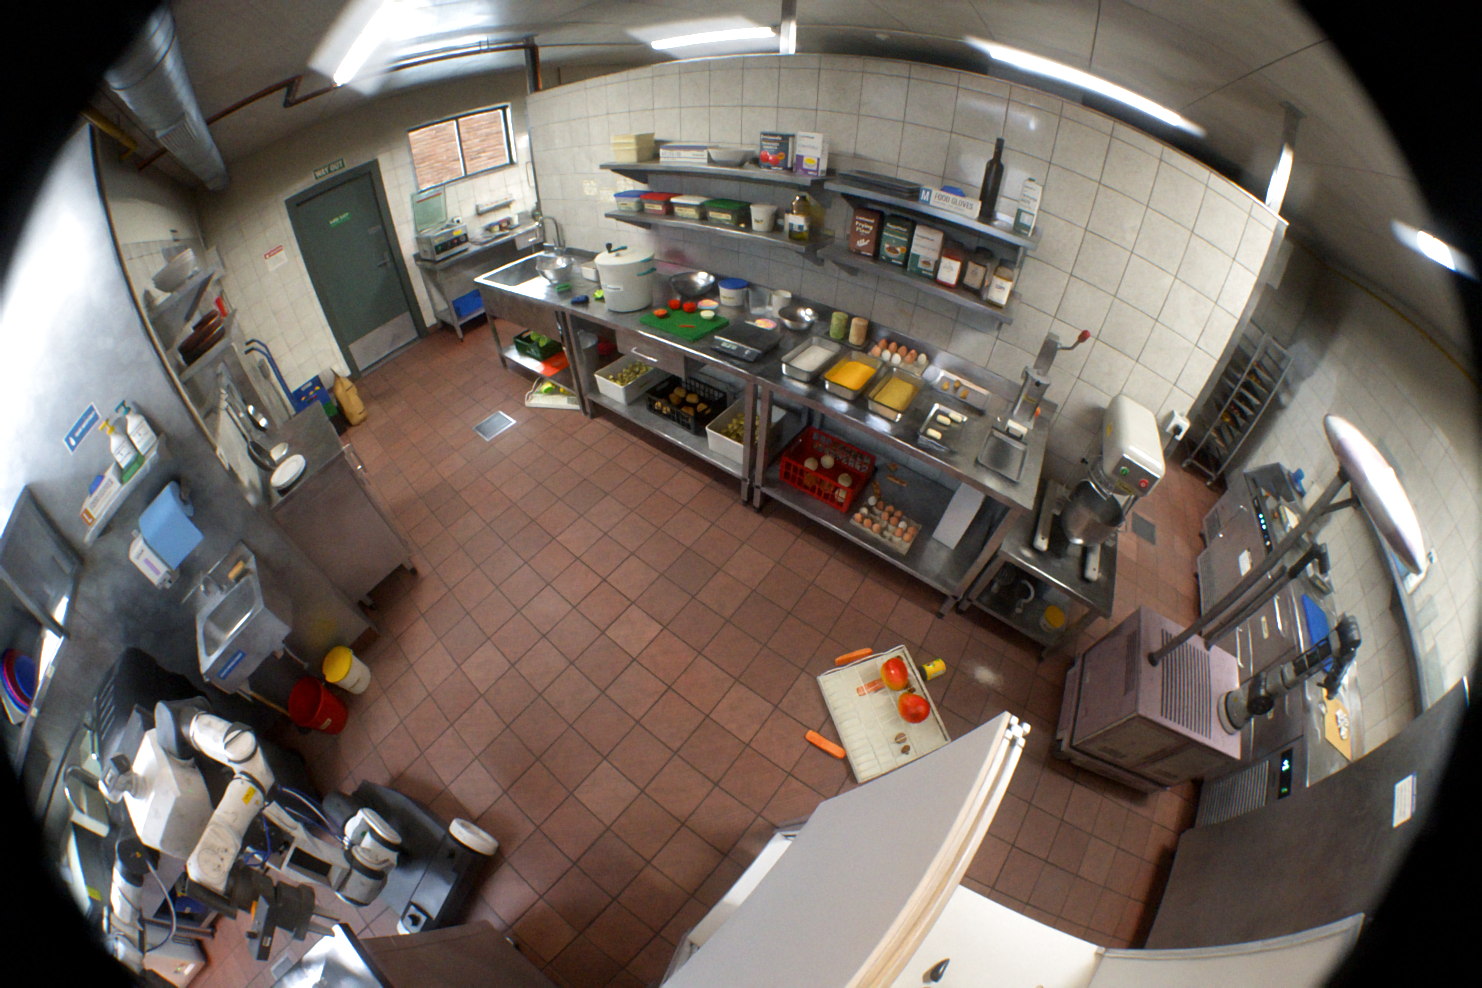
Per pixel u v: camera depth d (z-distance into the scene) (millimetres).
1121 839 1186
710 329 2055
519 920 1118
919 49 2146
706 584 2169
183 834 260
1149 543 2331
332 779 1333
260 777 406
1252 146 655
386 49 1072
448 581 2119
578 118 2124
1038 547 1590
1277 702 871
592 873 1291
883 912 208
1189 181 720
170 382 640
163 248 633
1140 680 1143
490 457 2757
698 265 2447
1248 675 1171
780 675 1866
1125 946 807
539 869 1274
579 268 2801
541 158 2527
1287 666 701
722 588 2154
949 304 1729
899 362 1886
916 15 1366
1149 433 1184
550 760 1579
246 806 339
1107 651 1472
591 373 3015
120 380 434
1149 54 607
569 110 2106
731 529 2394
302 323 2785
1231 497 1985
